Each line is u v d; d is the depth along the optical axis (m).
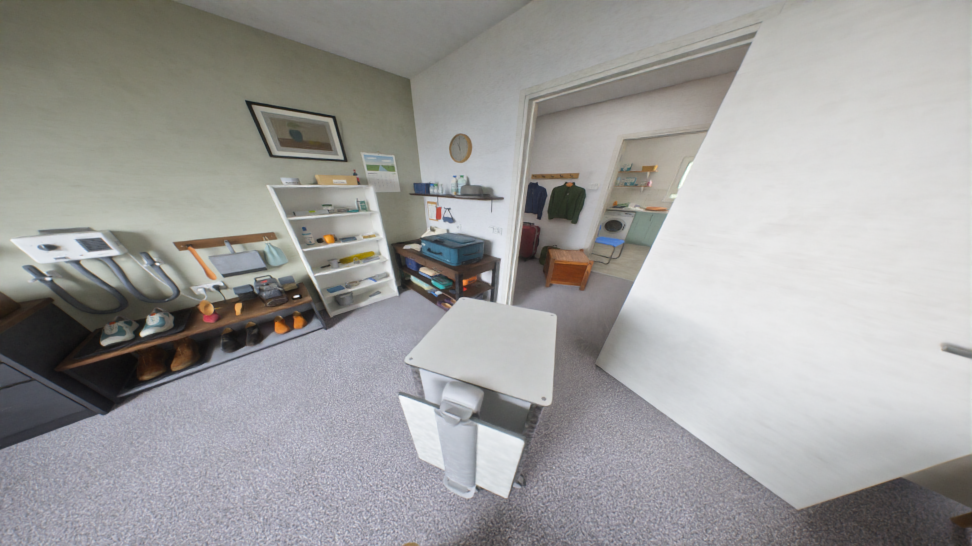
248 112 1.403
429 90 1.804
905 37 0.505
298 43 1.426
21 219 1.072
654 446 1.065
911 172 0.535
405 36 1.362
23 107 0.979
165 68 1.161
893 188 0.557
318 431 1.121
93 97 1.070
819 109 0.614
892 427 0.640
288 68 1.440
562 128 2.781
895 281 0.584
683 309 1.011
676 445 1.070
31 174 1.046
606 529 0.807
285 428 1.133
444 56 1.574
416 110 2.008
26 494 0.889
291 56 1.428
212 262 1.506
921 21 0.488
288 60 1.426
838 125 0.597
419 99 1.927
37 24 0.934
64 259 1.136
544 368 0.640
